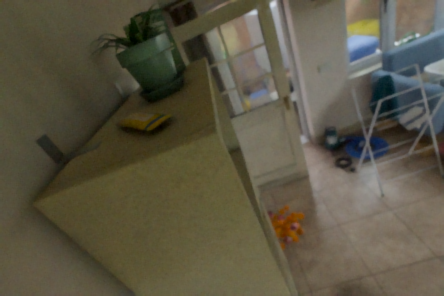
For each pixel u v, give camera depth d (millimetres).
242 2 1711
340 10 2266
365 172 2373
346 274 1680
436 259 1554
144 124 332
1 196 285
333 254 1828
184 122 319
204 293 421
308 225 2119
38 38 449
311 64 2513
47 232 325
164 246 346
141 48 432
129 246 340
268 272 401
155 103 484
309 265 1828
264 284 420
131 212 306
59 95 448
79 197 287
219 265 380
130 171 273
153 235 332
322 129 2940
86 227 314
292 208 2343
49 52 465
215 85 822
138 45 429
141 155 279
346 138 2829
